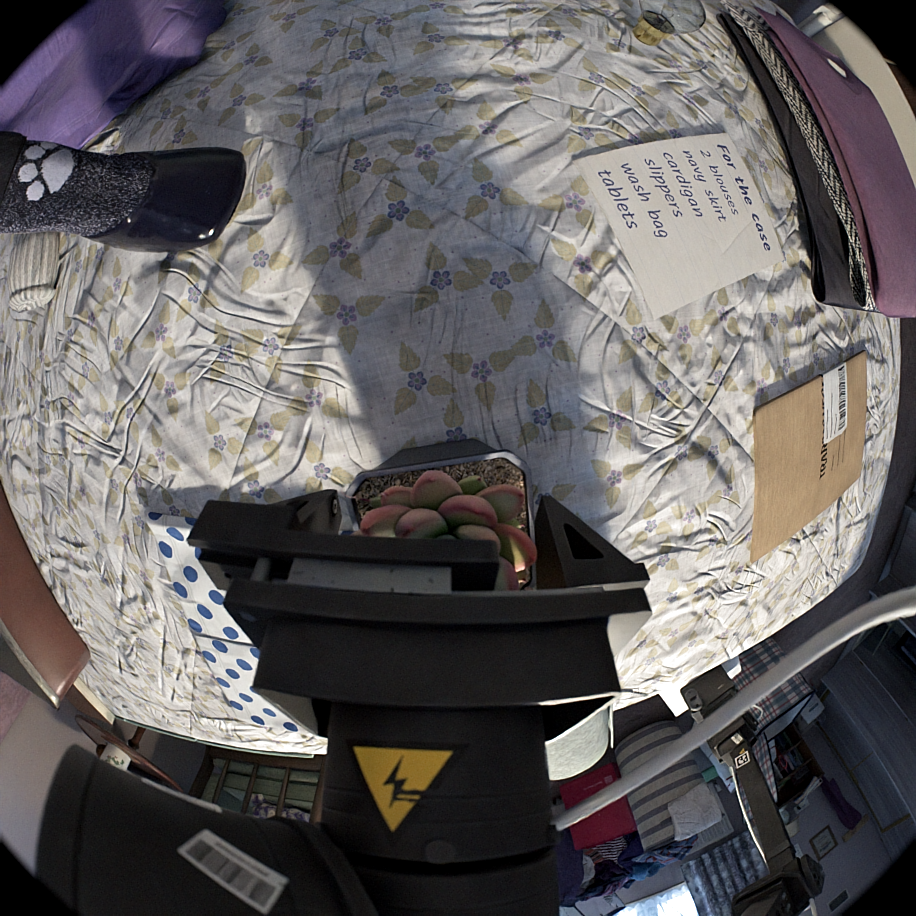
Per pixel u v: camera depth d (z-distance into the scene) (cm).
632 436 21.4
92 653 28.4
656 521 23.7
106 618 25.8
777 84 8.2
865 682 113.3
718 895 69.9
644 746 121.9
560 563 12.0
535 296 18.3
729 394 20.7
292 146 14.2
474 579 9.4
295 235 16.4
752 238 16.6
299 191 15.4
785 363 19.9
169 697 30.4
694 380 20.3
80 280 14.8
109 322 16.6
